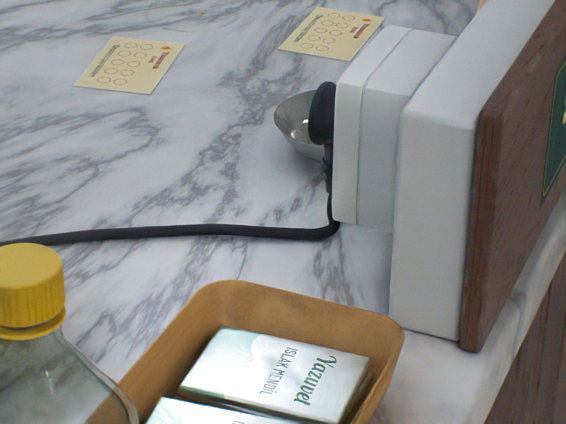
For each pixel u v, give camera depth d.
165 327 0.701
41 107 0.968
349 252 0.819
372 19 1.102
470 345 0.735
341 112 0.740
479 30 0.777
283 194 0.874
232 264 0.806
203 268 0.802
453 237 0.715
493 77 0.726
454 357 0.735
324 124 0.779
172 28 1.085
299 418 0.672
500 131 0.674
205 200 0.866
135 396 0.674
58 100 0.978
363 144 0.744
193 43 1.062
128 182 0.883
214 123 0.953
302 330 0.732
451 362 0.731
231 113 0.966
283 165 0.905
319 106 0.777
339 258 0.813
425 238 0.722
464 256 0.718
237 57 1.042
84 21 1.093
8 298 0.475
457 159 0.694
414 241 0.725
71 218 0.846
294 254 0.816
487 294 0.721
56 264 0.485
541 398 1.048
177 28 1.085
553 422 1.138
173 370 0.706
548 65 0.749
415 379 0.719
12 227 0.836
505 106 0.677
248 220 0.847
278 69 1.026
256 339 0.721
